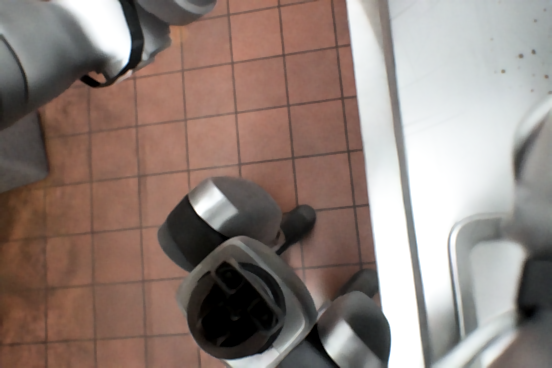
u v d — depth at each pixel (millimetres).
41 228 1371
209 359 1235
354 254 1208
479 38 336
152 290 1288
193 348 1247
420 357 925
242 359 466
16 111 243
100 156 1370
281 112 1294
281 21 1330
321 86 1284
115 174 1354
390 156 989
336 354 505
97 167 1367
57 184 1382
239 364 466
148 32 315
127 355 1275
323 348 513
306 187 1253
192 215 548
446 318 314
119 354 1279
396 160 986
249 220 573
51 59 256
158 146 1343
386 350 537
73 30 292
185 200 567
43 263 1355
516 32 332
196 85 1348
